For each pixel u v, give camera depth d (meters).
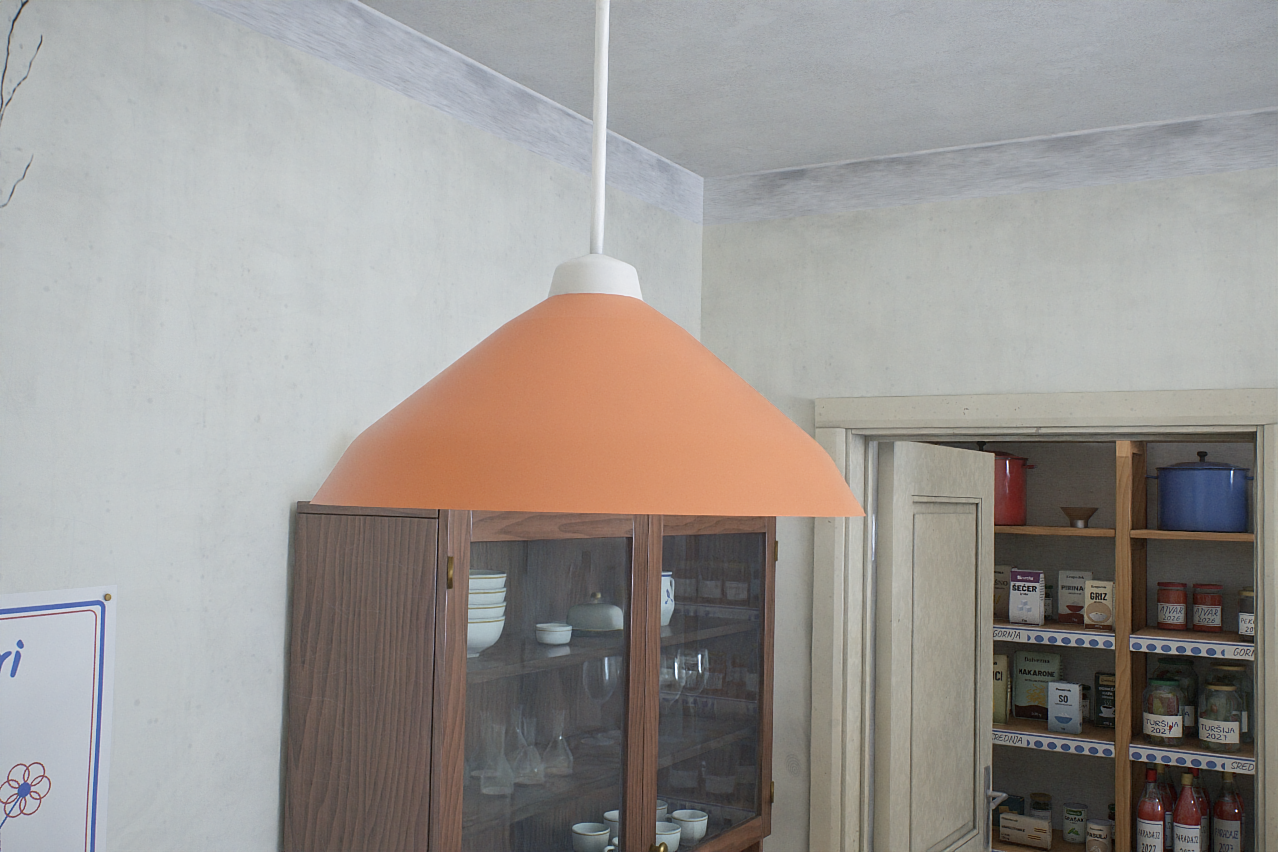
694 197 2.952
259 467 1.775
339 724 1.748
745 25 2.023
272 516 1.796
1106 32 2.017
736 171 2.928
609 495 0.617
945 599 3.197
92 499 1.540
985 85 2.286
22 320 1.461
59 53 1.505
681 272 2.892
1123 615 3.639
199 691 1.681
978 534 3.444
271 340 1.797
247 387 1.757
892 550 2.869
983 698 3.456
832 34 2.053
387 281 2.013
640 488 0.622
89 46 1.541
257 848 1.767
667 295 2.833
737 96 2.381
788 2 1.925
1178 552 3.921
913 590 3.007
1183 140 2.445
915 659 3.002
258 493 1.773
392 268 2.024
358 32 1.958
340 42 1.923
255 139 1.773
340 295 1.919
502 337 0.737
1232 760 3.470
